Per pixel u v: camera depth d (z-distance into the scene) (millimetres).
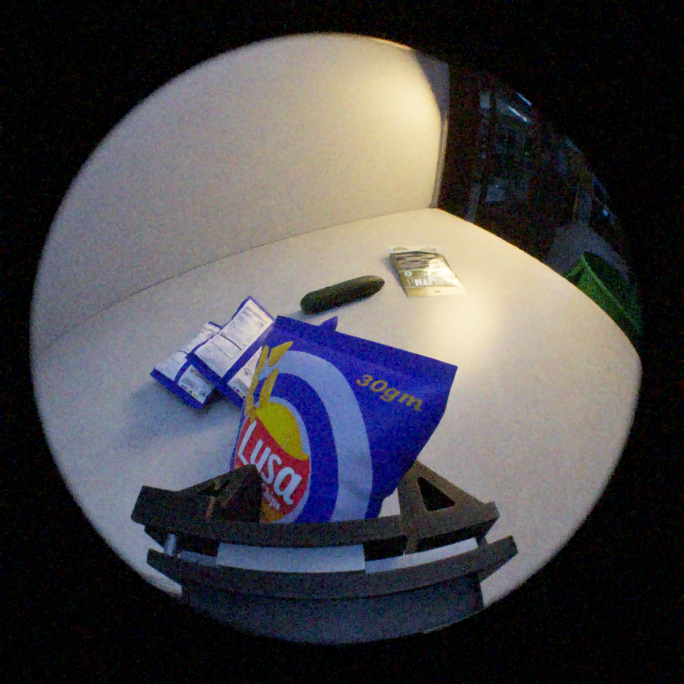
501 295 628
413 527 88
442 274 651
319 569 55
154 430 360
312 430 114
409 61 563
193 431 367
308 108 582
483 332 528
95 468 288
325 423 111
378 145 775
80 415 351
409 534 95
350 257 727
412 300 596
